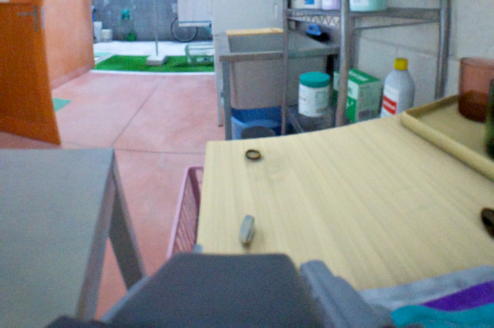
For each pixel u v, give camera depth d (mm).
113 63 3348
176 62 3567
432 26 448
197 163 1140
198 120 1676
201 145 1328
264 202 184
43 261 97
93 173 206
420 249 104
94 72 2818
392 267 97
